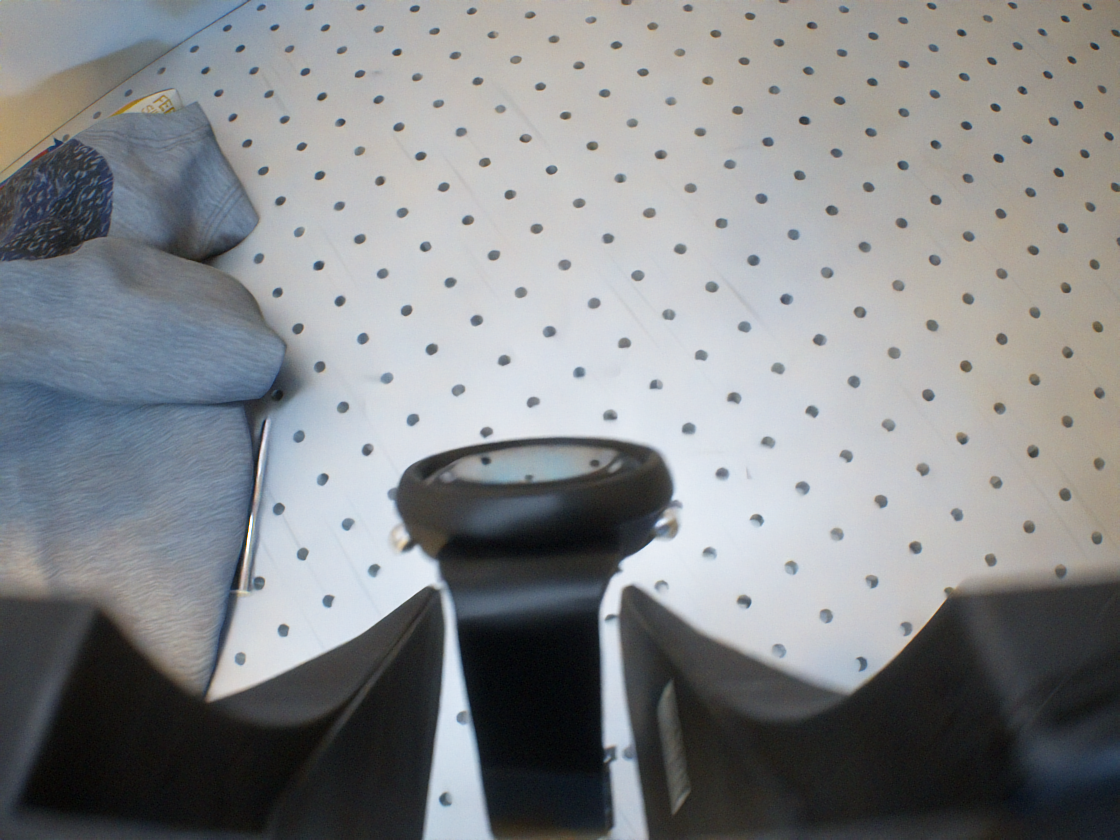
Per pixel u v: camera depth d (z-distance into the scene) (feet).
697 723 0.289
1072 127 1.370
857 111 1.410
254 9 1.624
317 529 1.266
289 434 1.318
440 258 1.388
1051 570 1.146
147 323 1.144
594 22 1.537
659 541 1.216
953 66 1.427
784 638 1.158
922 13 1.472
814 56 1.454
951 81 1.417
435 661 0.438
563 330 1.328
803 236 1.343
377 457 1.293
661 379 1.290
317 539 1.262
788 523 1.207
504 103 1.475
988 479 1.197
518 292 1.373
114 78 1.580
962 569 1.161
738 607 1.178
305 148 1.511
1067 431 1.205
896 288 1.331
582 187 1.405
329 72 1.541
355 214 1.431
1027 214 1.322
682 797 0.312
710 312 1.316
